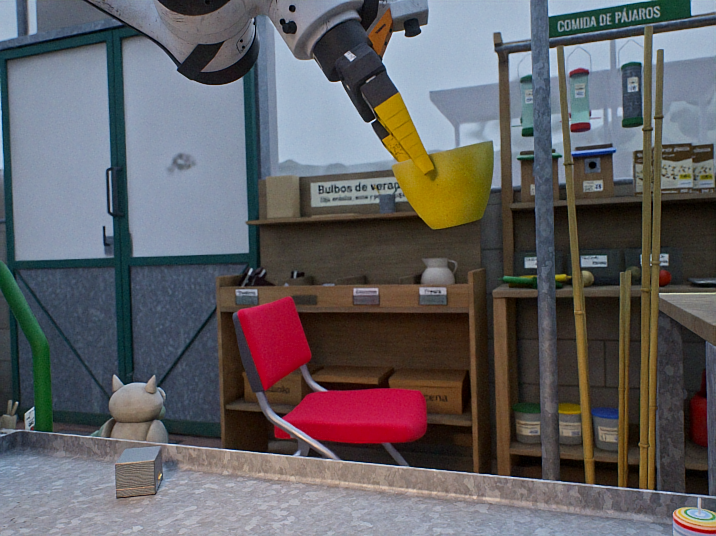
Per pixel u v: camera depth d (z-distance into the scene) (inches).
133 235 126.13
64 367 133.42
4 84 136.42
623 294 38.31
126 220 125.79
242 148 116.64
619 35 92.69
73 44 129.27
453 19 107.57
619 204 89.67
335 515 25.44
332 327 106.45
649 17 90.89
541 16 35.14
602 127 99.52
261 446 109.51
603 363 96.83
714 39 93.75
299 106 118.34
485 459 91.25
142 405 41.44
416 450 107.94
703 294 39.99
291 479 29.56
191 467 31.62
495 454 103.13
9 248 137.23
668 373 40.50
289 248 108.94
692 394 92.57
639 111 83.09
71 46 129.50
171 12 20.97
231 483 29.40
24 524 25.51
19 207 136.89
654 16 90.67
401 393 78.61
